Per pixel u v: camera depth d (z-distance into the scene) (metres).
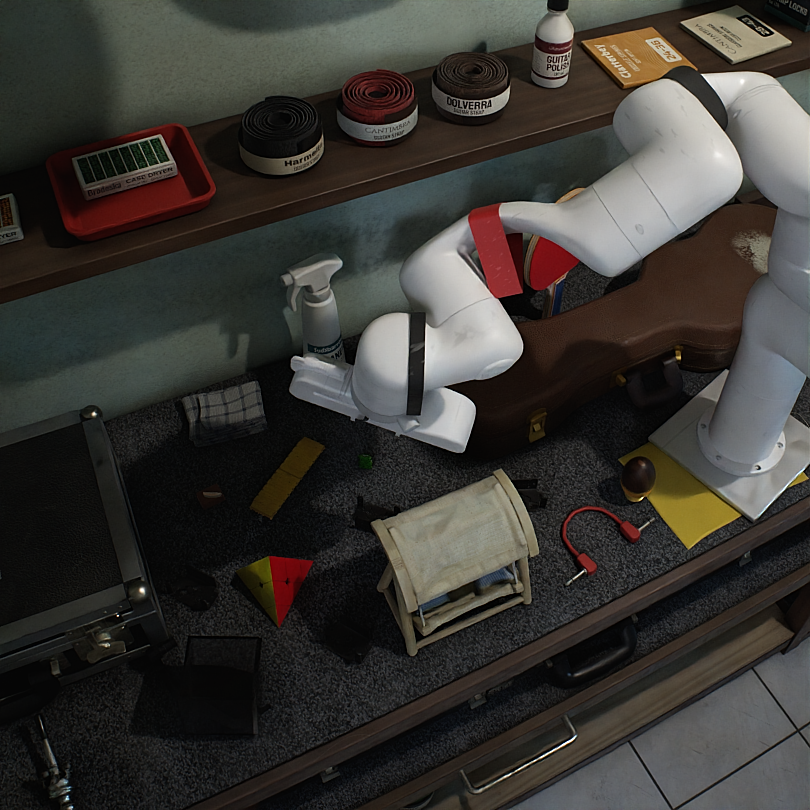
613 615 1.169
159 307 1.237
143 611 1.014
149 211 0.940
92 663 1.002
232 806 0.980
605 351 1.341
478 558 1.068
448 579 1.052
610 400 1.407
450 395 1.016
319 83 1.139
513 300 1.539
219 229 0.976
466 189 1.386
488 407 1.255
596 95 1.183
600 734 1.713
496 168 1.389
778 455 1.332
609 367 1.363
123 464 1.265
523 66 1.219
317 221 1.281
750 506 1.280
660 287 1.437
